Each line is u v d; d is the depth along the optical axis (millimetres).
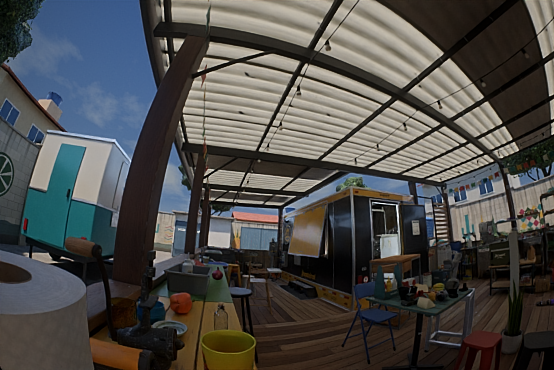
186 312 533
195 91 1962
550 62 693
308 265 4795
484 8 716
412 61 1469
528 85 1161
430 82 1704
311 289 4223
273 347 1743
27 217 1666
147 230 681
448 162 3835
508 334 688
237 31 1221
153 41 1266
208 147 2998
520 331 622
